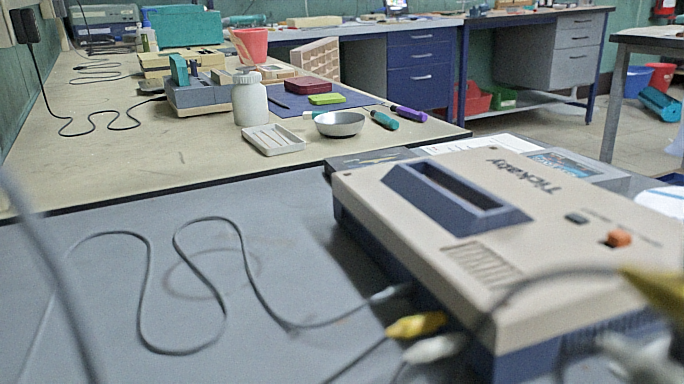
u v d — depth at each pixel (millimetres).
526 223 363
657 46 1732
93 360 149
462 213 357
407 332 304
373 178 457
